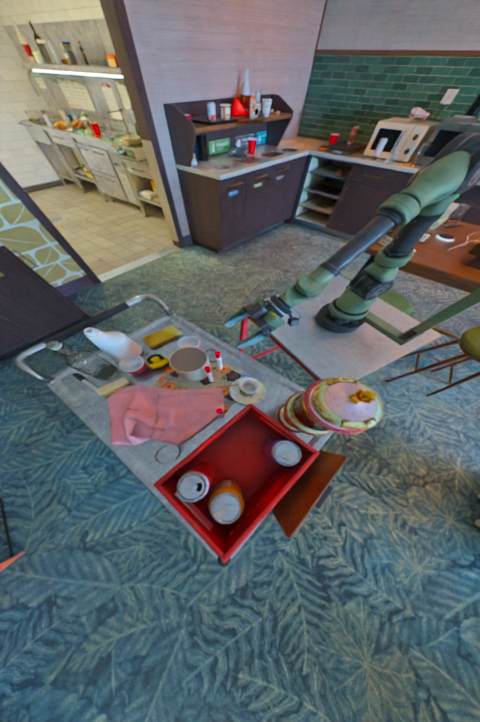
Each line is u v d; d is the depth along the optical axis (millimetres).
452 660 870
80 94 2676
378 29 1806
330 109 2325
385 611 945
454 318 2015
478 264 1042
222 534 383
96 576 1001
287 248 2721
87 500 1170
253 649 882
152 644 887
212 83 1722
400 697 819
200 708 801
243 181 2027
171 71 1515
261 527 1110
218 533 375
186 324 774
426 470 1270
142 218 3179
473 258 1093
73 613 934
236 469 501
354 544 1074
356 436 1380
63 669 849
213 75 1690
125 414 545
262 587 985
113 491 1195
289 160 2229
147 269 2429
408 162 2054
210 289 2232
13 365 1669
